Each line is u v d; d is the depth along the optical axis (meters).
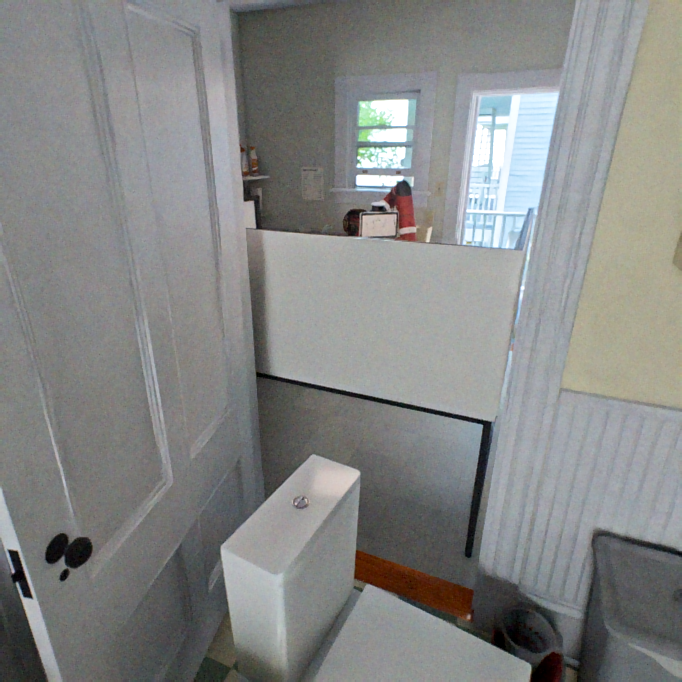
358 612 1.330
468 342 1.659
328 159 4.138
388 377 1.841
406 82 3.663
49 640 0.911
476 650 1.236
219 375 1.548
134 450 1.130
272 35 3.952
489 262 1.533
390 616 1.319
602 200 1.125
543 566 1.550
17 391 0.782
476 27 3.383
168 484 1.282
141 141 1.036
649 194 1.087
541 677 1.547
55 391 0.876
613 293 1.187
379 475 2.521
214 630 1.680
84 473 0.971
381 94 3.861
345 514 1.236
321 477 1.258
